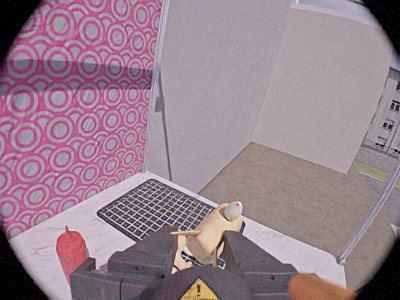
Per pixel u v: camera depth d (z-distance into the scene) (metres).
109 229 0.543
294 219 1.890
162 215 0.643
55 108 0.444
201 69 1.190
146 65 0.681
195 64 1.108
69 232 0.299
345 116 3.229
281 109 3.731
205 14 1.010
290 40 3.339
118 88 0.606
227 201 1.969
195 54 1.071
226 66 1.526
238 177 2.507
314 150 3.624
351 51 2.923
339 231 1.811
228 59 1.513
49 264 0.392
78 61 0.456
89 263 0.103
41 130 0.429
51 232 0.476
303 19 3.140
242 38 1.625
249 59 2.013
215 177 2.384
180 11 0.830
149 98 0.757
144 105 0.746
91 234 0.510
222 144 2.206
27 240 0.425
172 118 1.090
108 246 0.489
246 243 0.157
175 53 0.914
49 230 0.480
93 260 0.107
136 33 0.587
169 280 0.086
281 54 3.477
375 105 2.947
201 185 2.027
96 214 0.583
